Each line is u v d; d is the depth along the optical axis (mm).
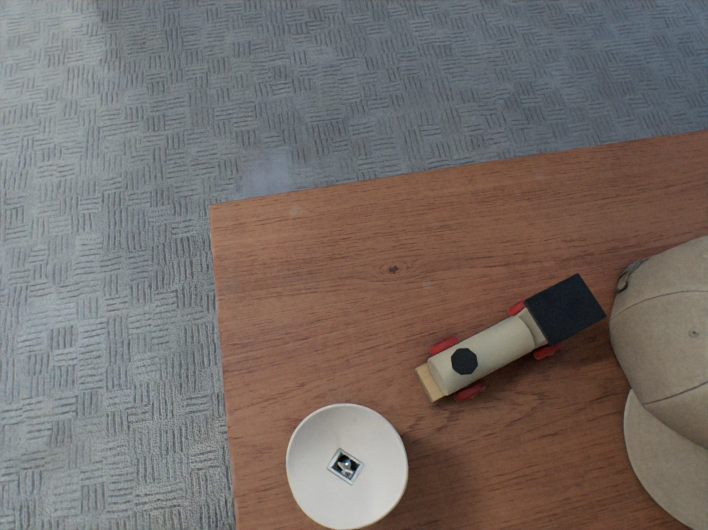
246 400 438
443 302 471
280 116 1143
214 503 858
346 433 313
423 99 1162
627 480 416
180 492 863
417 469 419
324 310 467
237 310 467
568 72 1195
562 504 409
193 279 1003
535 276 480
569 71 1196
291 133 1126
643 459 412
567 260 487
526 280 479
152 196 1068
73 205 1060
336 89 1171
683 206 509
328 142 1119
